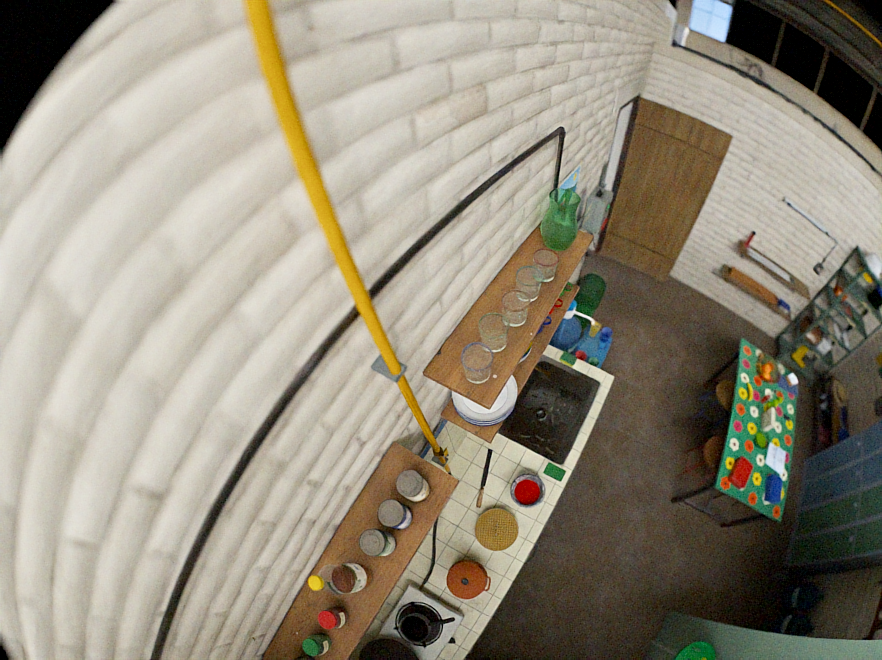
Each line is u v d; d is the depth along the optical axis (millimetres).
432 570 1559
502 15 391
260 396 472
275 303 423
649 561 2303
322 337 557
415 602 1414
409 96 400
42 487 111
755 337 3209
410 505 953
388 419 949
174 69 93
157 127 128
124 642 215
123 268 184
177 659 355
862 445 1658
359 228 502
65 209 76
